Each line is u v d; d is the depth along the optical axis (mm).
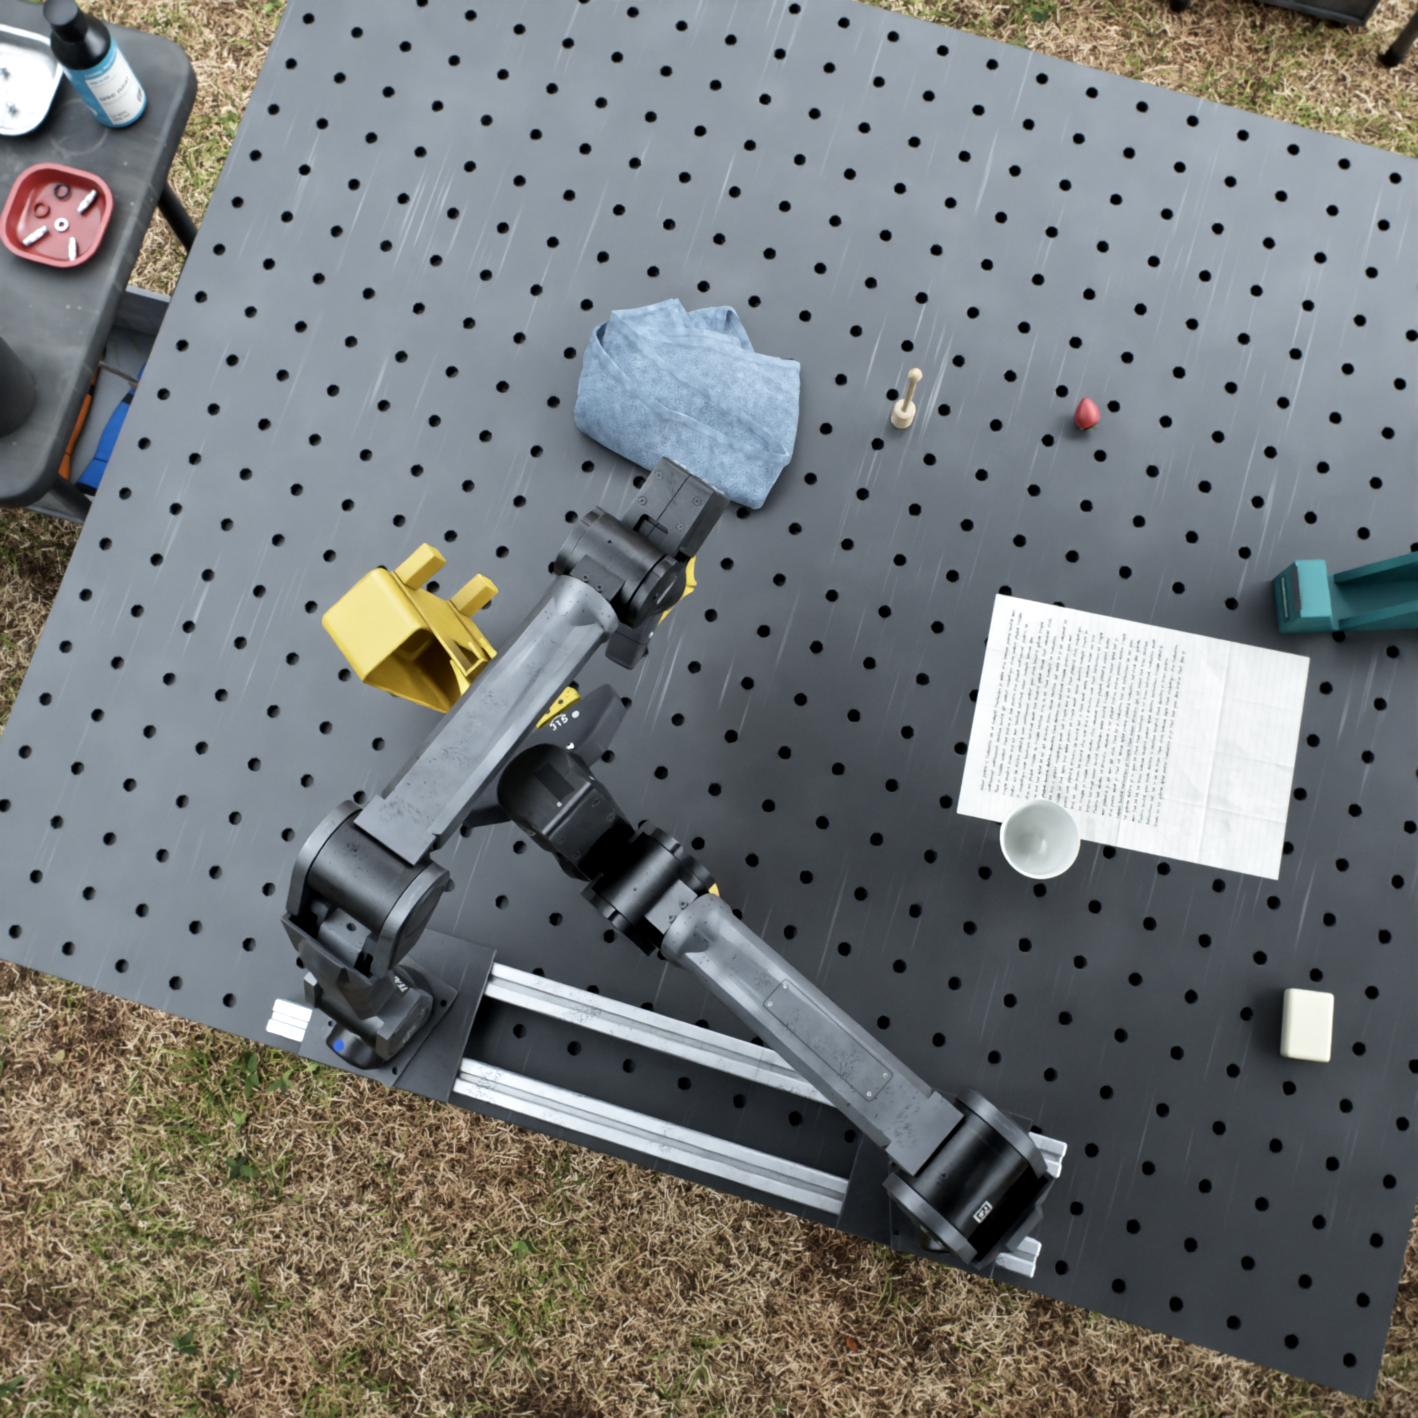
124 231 1628
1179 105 1657
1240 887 1515
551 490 1583
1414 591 1557
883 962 1502
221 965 1501
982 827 1525
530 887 1514
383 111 1655
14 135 1625
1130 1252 1456
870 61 1665
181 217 1901
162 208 1870
